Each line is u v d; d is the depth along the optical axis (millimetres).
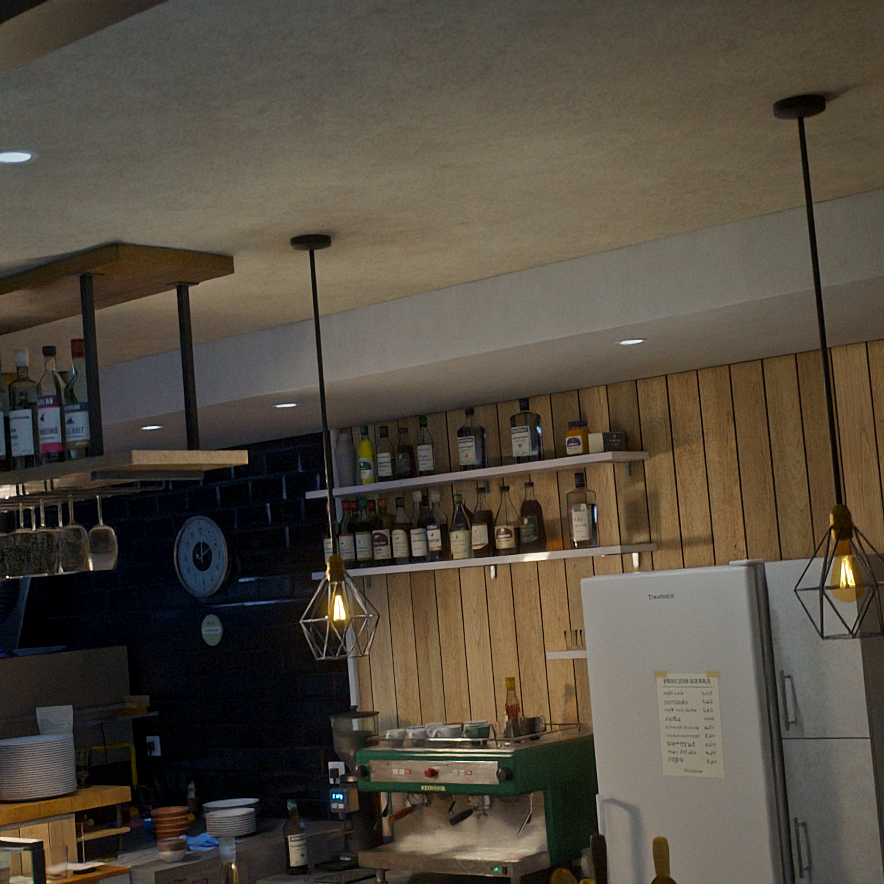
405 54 2656
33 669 7134
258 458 7009
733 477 5524
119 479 3972
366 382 5228
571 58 2748
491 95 2924
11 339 5123
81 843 6639
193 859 6008
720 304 4238
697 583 4904
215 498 7183
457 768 5585
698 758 4897
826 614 4726
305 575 6824
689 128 3261
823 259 4051
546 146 3311
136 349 5538
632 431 5786
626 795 5062
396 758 5766
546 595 6024
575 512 5713
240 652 7078
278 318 5144
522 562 6096
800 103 3085
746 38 2717
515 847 5620
